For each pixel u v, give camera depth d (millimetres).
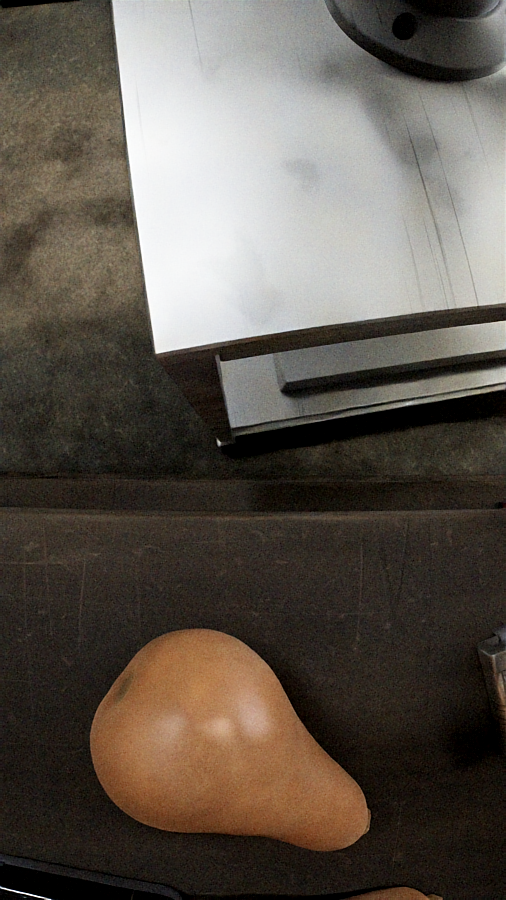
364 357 793
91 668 195
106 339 1091
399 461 1117
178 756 131
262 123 206
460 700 202
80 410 1083
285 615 199
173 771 129
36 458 1075
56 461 1077
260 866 195
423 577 203
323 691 199
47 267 1088
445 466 1123
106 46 1110
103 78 1107
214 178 204
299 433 1107
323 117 208
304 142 207
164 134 204
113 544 197
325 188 207
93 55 1108
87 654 195
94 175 1099
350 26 203
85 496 589
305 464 1106
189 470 1093
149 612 197
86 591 195
